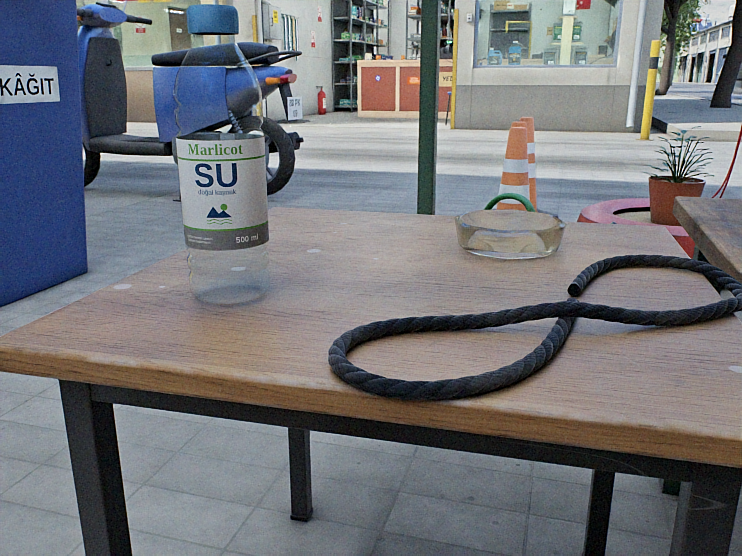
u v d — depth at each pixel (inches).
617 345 16.75
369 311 19.22
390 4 636.29
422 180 63.98
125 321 18.44
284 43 405.74
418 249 26.19
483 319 17.50
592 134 299.74
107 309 19.41
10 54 69.80
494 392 14.25
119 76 144.71
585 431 13.34
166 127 133.50
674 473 14.34
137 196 142.57
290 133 136.25
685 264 23.09
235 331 17.71
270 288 21.34
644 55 297.53
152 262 91.47
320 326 18.06
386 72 421.92
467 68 321.20
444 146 247.79
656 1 290.22
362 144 255.63
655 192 86.37
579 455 14.79
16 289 75.20
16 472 42.66
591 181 163.14
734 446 12.65
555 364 15.64
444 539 36.42
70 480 41.81
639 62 295.50
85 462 18.71
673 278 22.36
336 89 508.14
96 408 18.33
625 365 15.59
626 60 300.20
